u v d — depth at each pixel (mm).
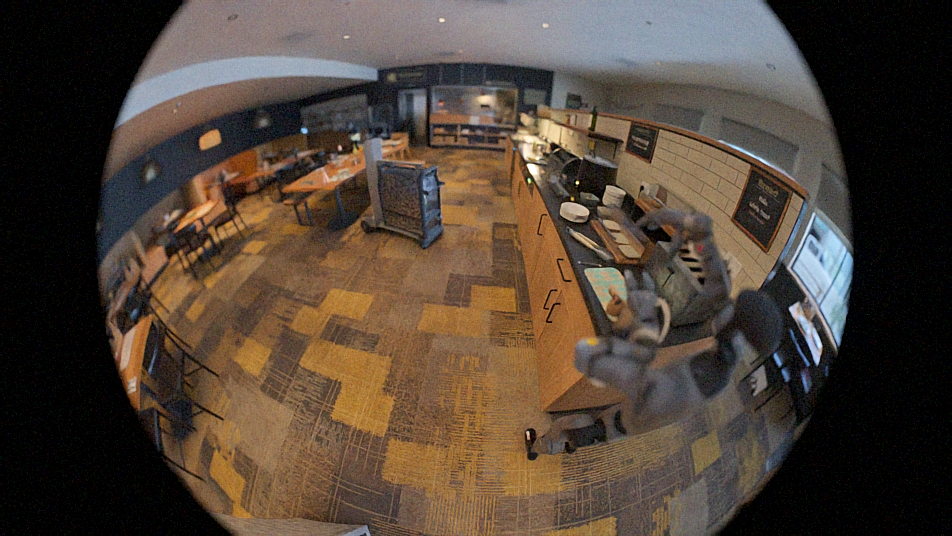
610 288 693
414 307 1741
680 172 937
